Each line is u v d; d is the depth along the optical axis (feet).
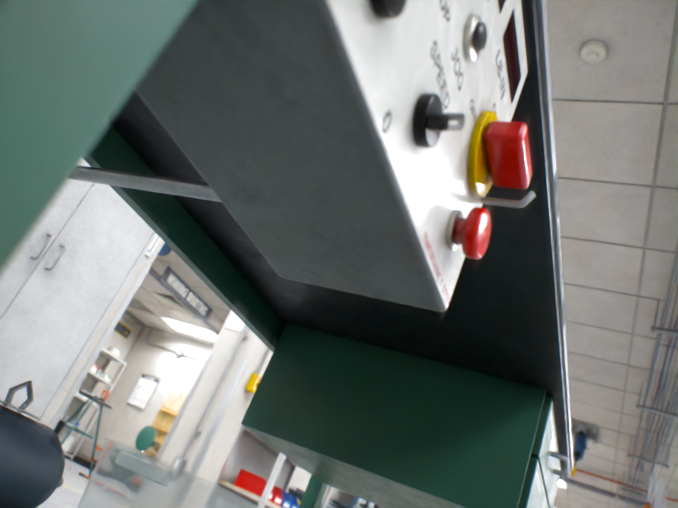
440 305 1.509
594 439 22.701
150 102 1.220
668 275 12.582
